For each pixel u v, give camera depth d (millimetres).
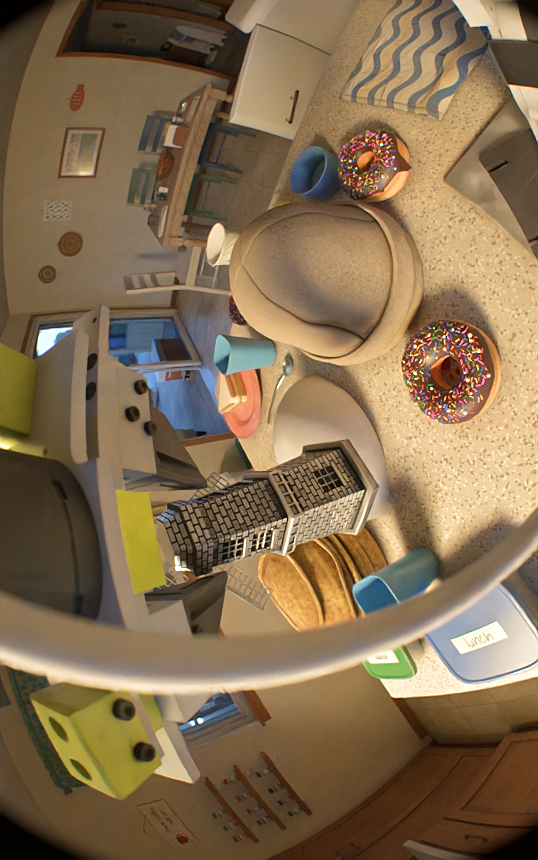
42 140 1561
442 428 303
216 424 3268
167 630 80
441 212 248
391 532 378
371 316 286
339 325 290
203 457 2434
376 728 1228
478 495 272
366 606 303
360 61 229
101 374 92
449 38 116
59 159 1852
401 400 344
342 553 367
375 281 264
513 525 237
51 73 967
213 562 144
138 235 3088
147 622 73
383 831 430
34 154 1630
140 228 3032
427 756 954
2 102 776
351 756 1058
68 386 78
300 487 176
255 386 600
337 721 1245
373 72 226
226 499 155
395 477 366
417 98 202
